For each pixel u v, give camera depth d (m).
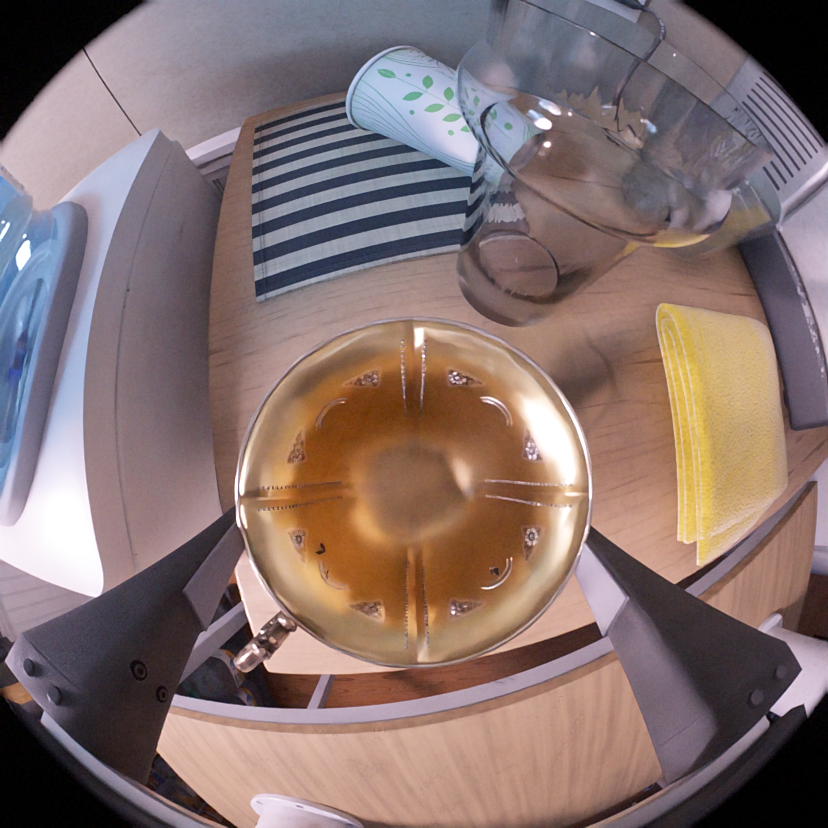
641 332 0.179
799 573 0.178
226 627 0.427
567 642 0.982
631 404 0.173
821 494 0.258
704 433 0.149
